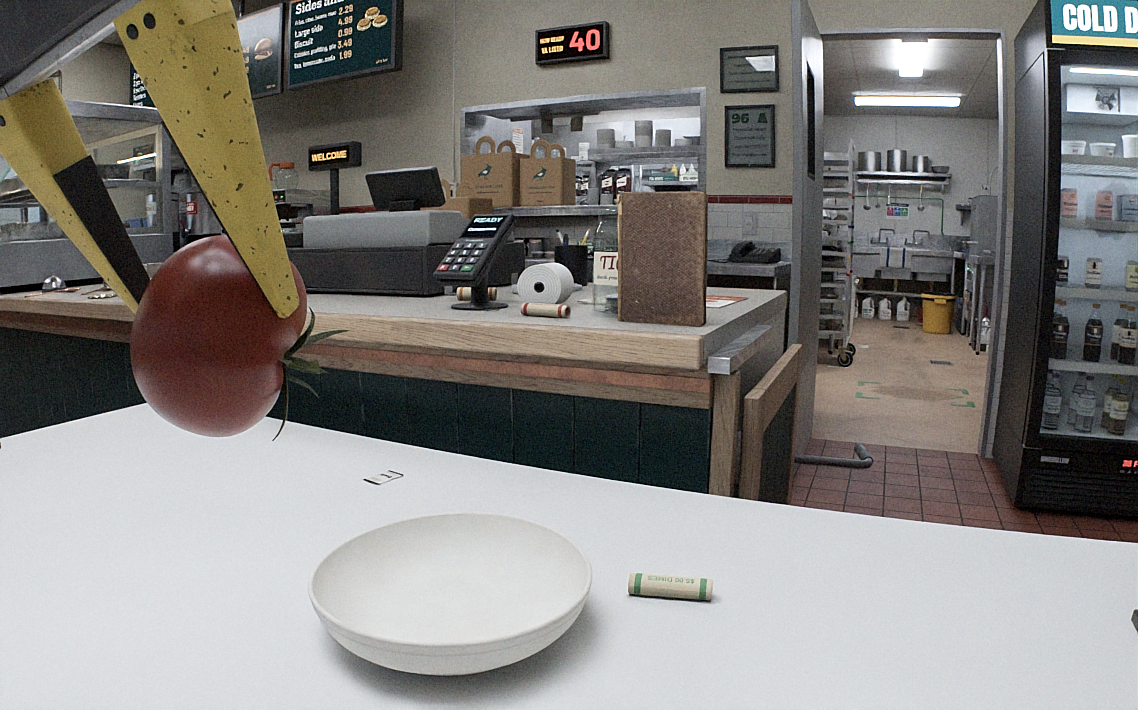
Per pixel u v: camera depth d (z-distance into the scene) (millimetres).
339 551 553
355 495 801
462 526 624
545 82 3668
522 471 898
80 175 216
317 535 686
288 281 217
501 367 1066
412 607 539
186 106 171
